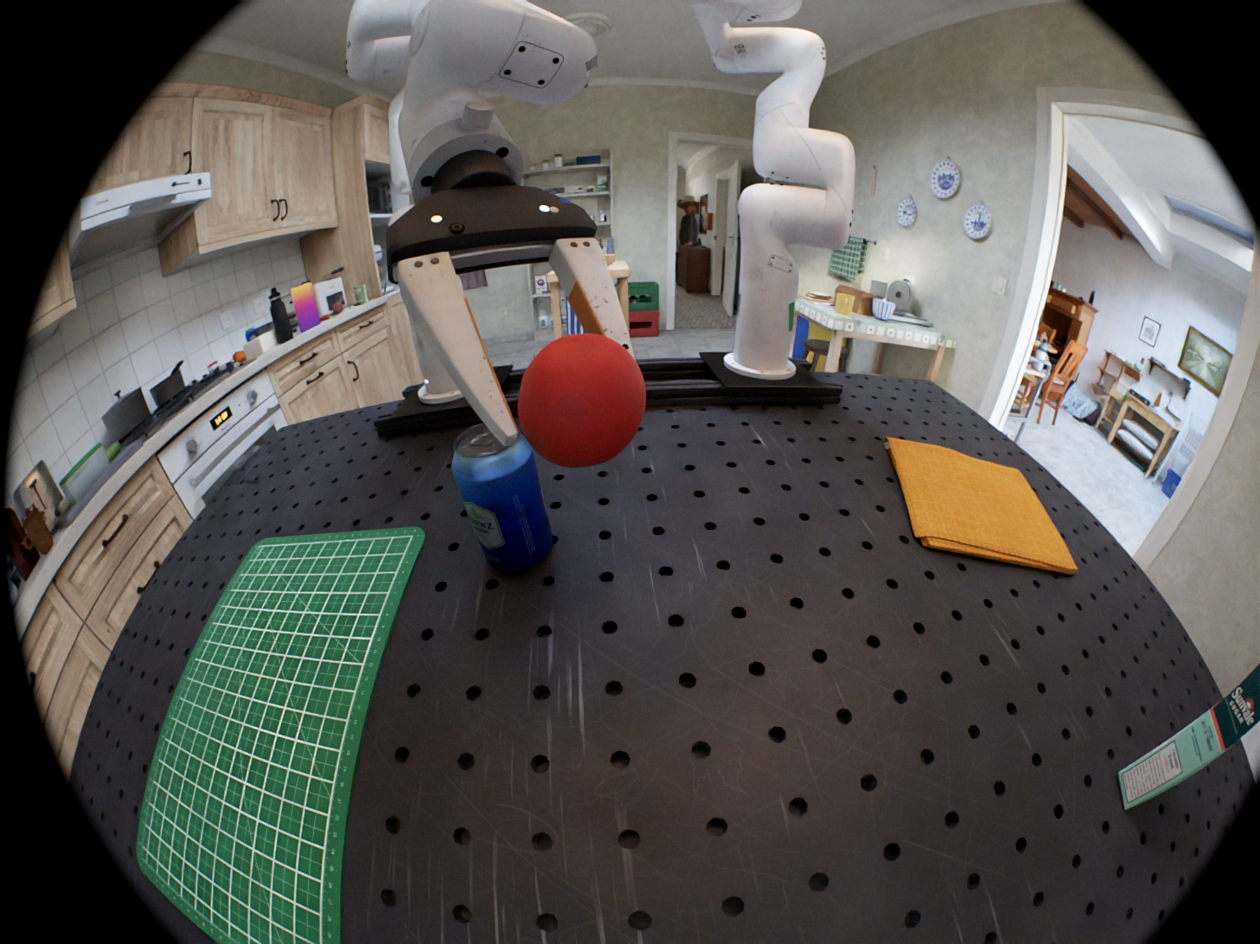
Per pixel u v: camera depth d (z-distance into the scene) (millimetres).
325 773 161
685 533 367
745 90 2290
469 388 143
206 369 864
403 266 134
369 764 178
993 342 1304
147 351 498
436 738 204
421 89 120
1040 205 766
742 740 216
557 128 2437
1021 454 525
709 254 5829
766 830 169
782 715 228
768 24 1127
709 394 588
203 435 631
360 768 174
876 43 1020
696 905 135
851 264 2195
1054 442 2388
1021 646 243
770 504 402
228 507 386
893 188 1622
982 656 247
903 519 383
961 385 1577
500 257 172
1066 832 106
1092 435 2721
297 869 98
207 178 347
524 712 228
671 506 398
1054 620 257
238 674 195
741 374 602
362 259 1514
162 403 567
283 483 435
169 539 491
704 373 683
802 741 213
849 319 1453
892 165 1541
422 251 142
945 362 1661
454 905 120
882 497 414
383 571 313
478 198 155
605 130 2520
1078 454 2261
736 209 3712
